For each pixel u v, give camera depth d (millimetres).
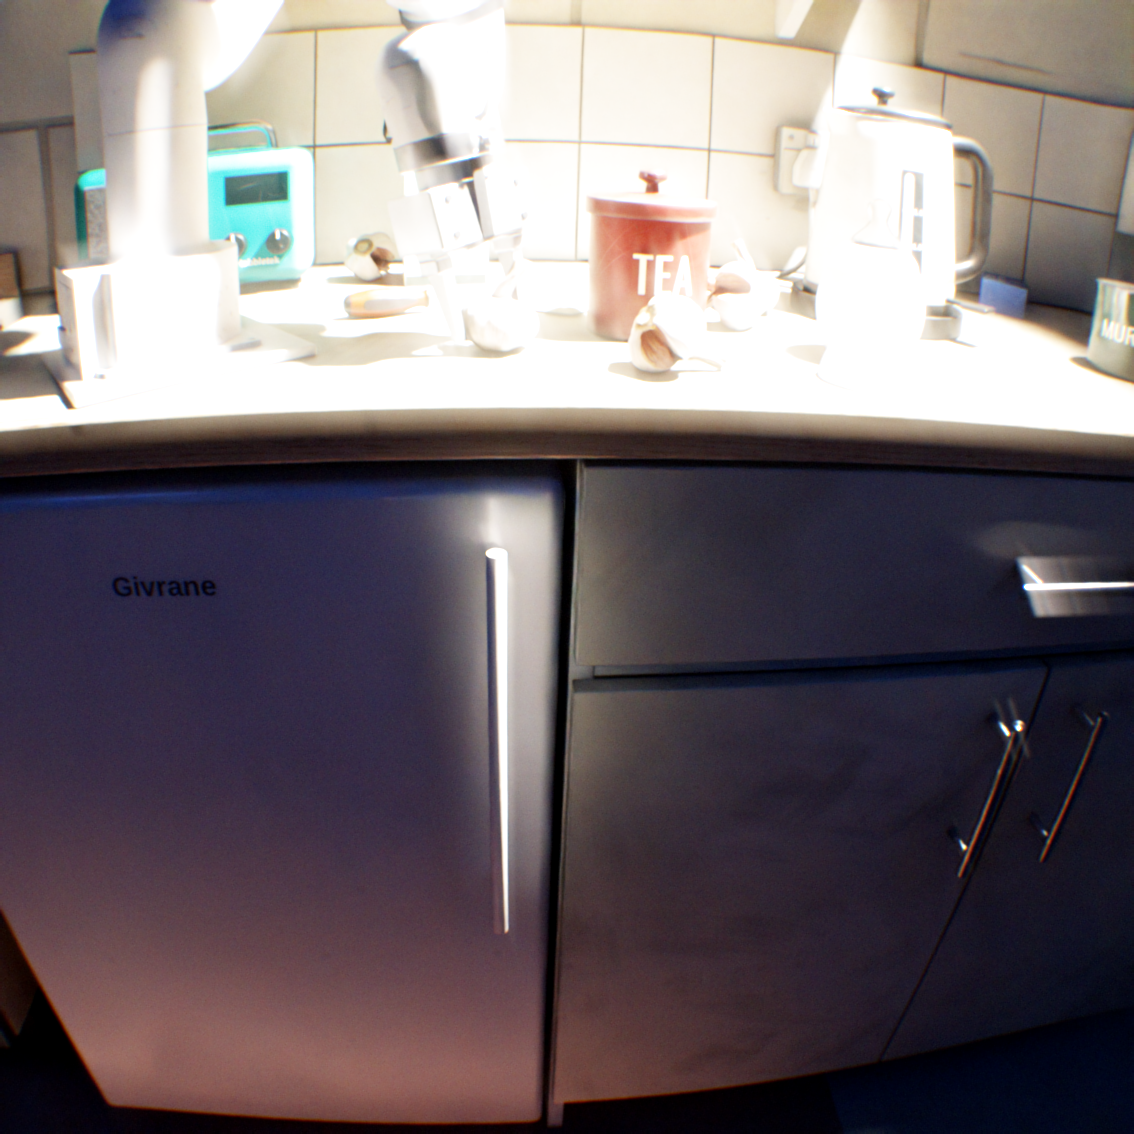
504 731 612
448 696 645
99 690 621
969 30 956
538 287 901
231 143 961
